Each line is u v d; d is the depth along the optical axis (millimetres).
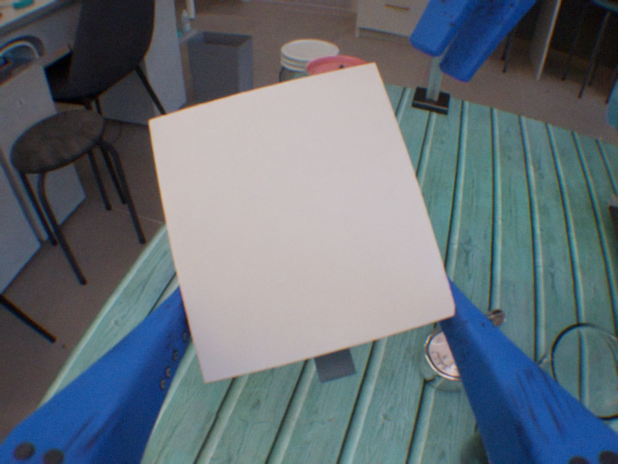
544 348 377
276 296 131
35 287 1290
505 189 545
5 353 1103
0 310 1211
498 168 577
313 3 3438
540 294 424
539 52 2574
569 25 2686
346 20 3118
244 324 129
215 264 132
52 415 76
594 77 2784
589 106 2386
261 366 127
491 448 90
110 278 1337
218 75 1969
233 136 139
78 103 1375
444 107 667
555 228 496
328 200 136
